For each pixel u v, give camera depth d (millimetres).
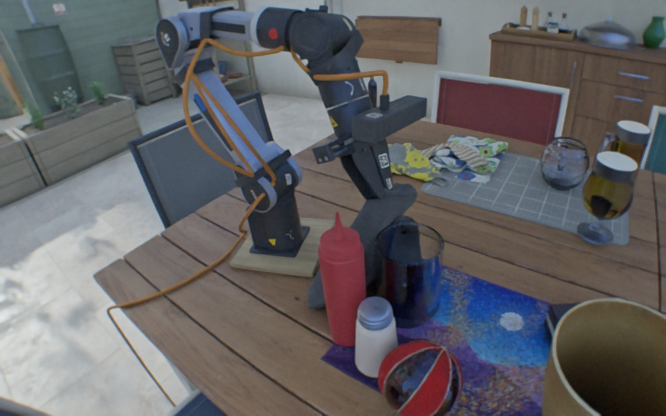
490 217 739
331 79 409
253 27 456
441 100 1390
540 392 411
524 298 548
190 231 751
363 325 414
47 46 3508
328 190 865
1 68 5226
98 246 1949
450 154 946
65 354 1302
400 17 2989
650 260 587
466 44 2848
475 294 565
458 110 1367
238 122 594
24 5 3423
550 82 2185
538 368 441
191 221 783
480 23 2699
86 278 1711
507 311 530
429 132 1130
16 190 2488
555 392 282
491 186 835
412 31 2960
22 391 1158
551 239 665
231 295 591
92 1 4128
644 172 861
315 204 816
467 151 932
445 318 529
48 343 1347
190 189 1101
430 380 356
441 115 1409
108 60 4553
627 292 532
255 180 562
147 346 1357
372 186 479
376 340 414
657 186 800
